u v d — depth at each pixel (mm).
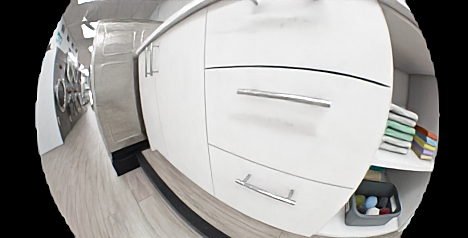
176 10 1518
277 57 221
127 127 810
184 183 664
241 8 225
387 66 94
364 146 154
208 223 426
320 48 170
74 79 1251
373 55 110
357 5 87
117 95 692
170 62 431
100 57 471
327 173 210
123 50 634
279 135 259
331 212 209
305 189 247
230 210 513
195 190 623
